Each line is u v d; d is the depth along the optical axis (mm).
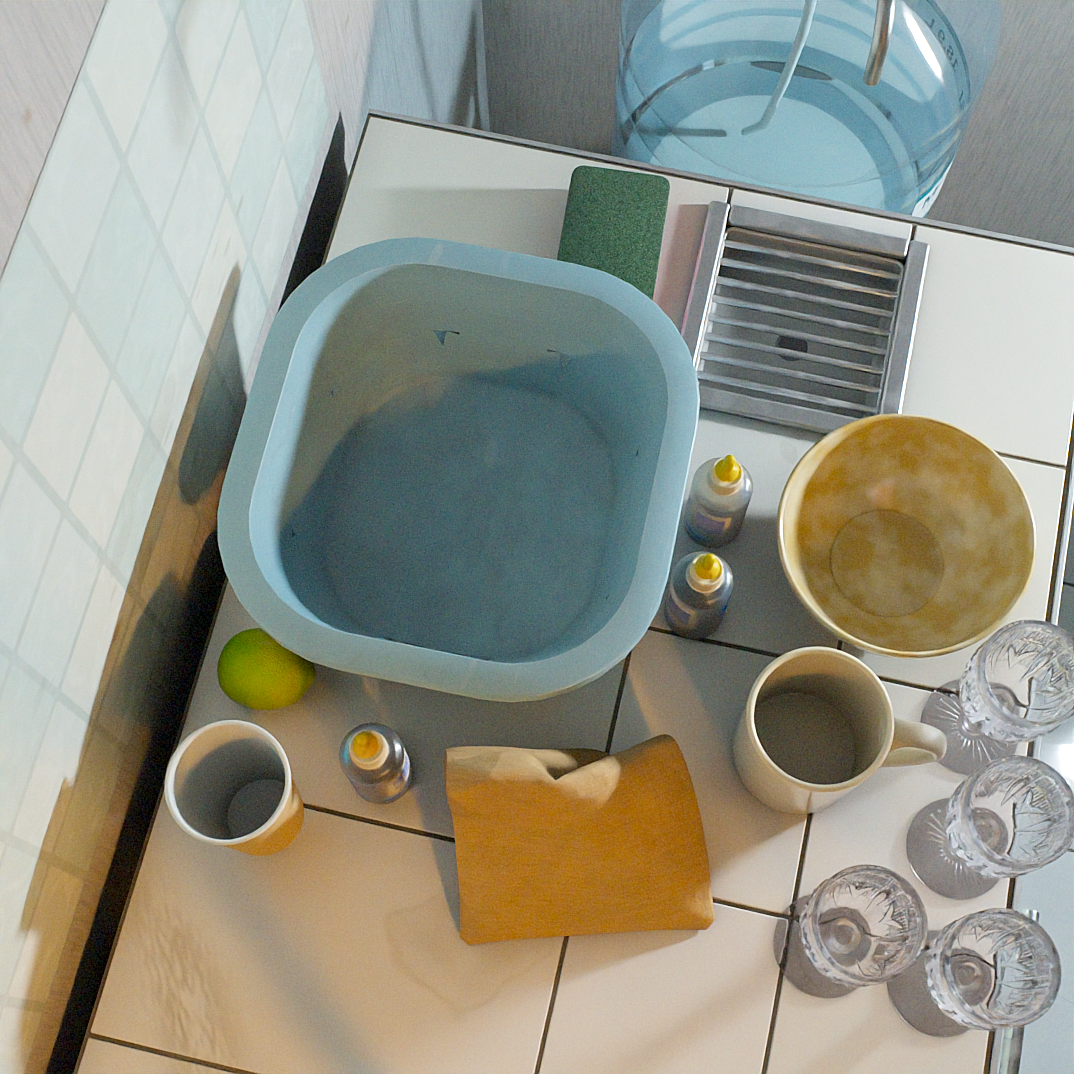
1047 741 1801
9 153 634
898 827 956
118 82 724
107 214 745
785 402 1082
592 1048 917
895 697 981
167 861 950
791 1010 923
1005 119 1542
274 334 927
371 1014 923
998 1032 918
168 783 843
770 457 1031
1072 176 1603
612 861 899
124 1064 914
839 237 1074
